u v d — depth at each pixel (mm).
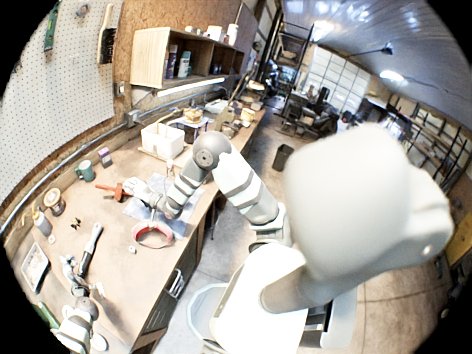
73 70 334
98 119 622
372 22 2397
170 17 713
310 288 132
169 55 765
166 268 470
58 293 169
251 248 408
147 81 731
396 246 53
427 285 1061
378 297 1136
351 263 60
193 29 771
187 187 405
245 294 247
